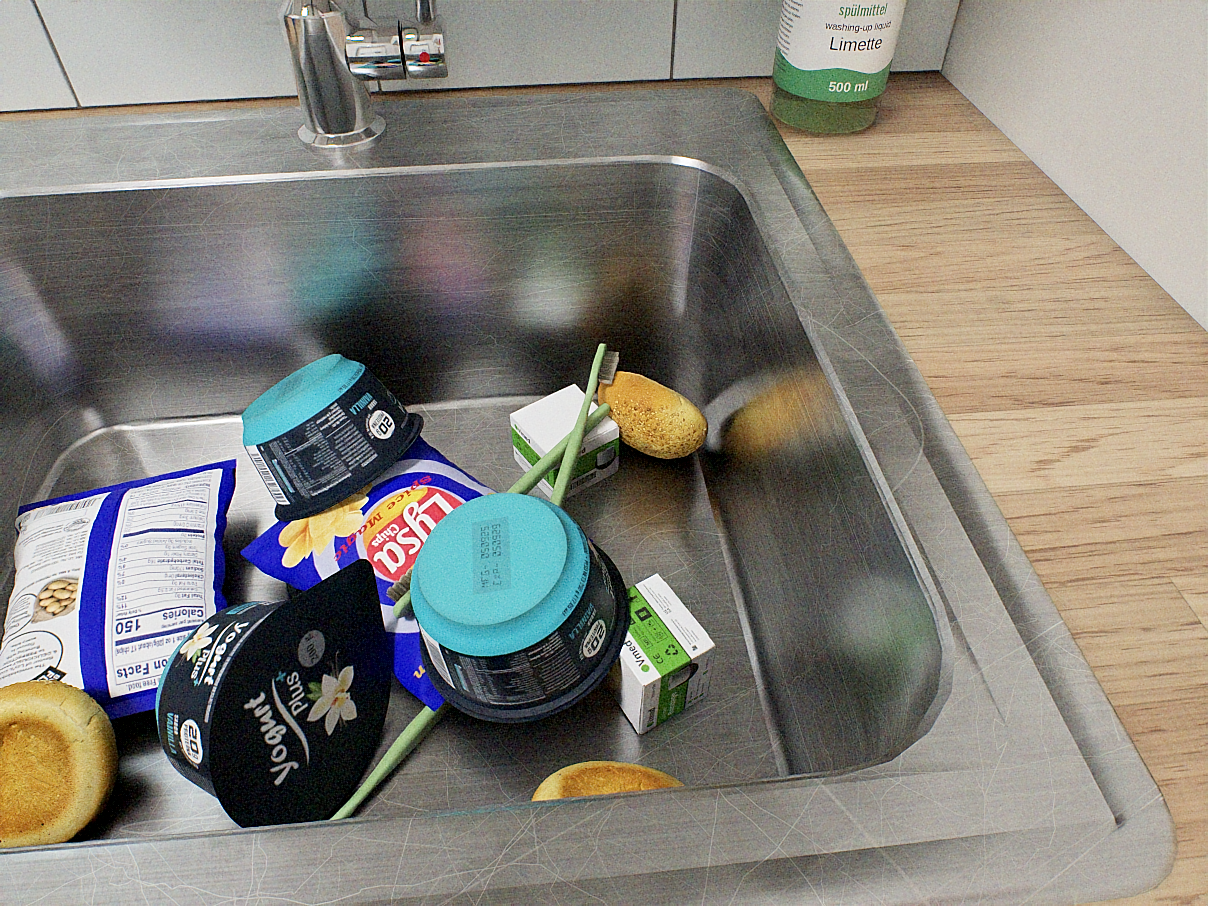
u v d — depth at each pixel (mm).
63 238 475
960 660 244
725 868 202
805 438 367
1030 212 438
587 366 573
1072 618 256
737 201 460
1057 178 462
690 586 470
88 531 443
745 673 431
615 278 530
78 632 403
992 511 283
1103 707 231
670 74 562
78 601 412
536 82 556
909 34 557
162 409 561
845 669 328
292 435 445
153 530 445
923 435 311
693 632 390
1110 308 375
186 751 331
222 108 537
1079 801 213
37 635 403
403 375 563
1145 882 199
